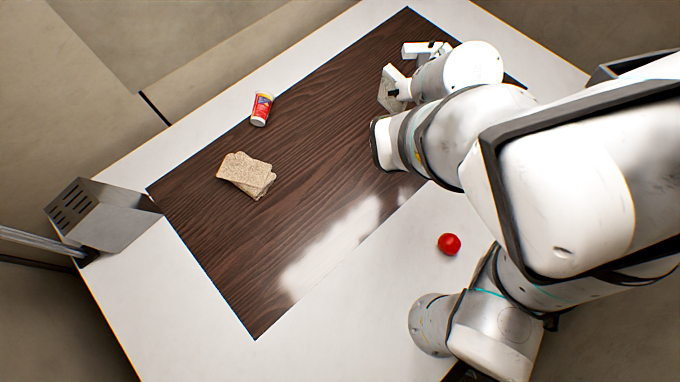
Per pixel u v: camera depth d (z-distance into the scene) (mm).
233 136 1091
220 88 1223
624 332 1105
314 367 814
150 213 927
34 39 744
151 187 1020
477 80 499
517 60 1203
